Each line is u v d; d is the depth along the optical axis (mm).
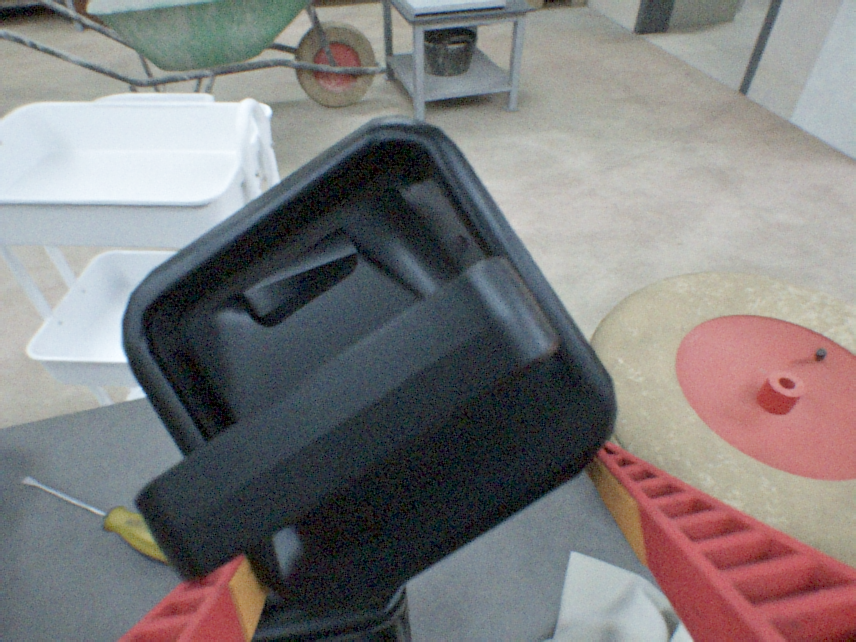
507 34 3481
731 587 80
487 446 119
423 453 120
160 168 879
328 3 3939
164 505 84
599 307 1666
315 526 122
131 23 1989
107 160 900
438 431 120
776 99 2630
